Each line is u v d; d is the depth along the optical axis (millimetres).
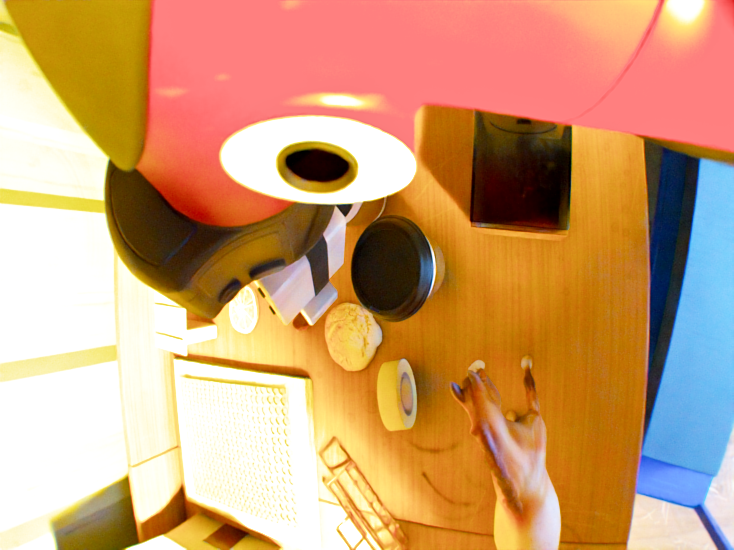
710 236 730
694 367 742
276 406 432
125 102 58
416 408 368
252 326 456
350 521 405
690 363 747
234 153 80
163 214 126
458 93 74
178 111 68
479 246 353
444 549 360
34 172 400
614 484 295
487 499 344
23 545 328
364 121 75
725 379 704
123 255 122
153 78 59
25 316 387
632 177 295
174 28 52
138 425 464
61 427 412
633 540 978
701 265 740
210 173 89
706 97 56
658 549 939
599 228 308
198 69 60
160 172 89
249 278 168
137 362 472
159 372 507
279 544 448
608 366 303
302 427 417
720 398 708
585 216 313
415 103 82
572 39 57
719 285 719
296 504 421
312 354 425
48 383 401
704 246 737
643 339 290
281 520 431
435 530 365
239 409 457
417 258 266
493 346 346
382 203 370
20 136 375
